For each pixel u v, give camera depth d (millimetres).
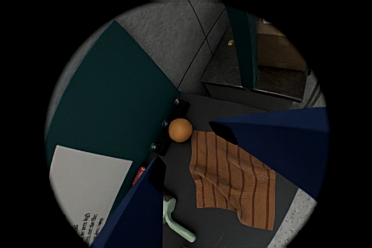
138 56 414
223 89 784
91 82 334
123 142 496
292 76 537
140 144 569
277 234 944
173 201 477
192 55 673
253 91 627
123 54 373
